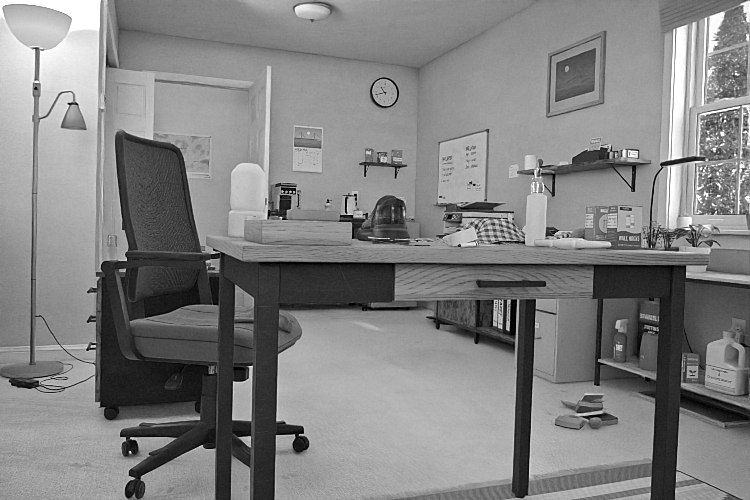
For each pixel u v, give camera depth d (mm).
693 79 3250
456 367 3490
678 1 3143
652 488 1307
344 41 5498
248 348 1728
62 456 2002
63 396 2677
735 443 2328
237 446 1856
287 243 989
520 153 4566
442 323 5048
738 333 2765
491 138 4958
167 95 6785
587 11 3886
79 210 3365
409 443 2232
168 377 2419
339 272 1019
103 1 3593
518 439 1782
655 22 3356
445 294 1088
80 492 1742
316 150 5968
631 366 3005
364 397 2818
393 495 1792
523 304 1772
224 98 7002
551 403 2810
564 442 2290
